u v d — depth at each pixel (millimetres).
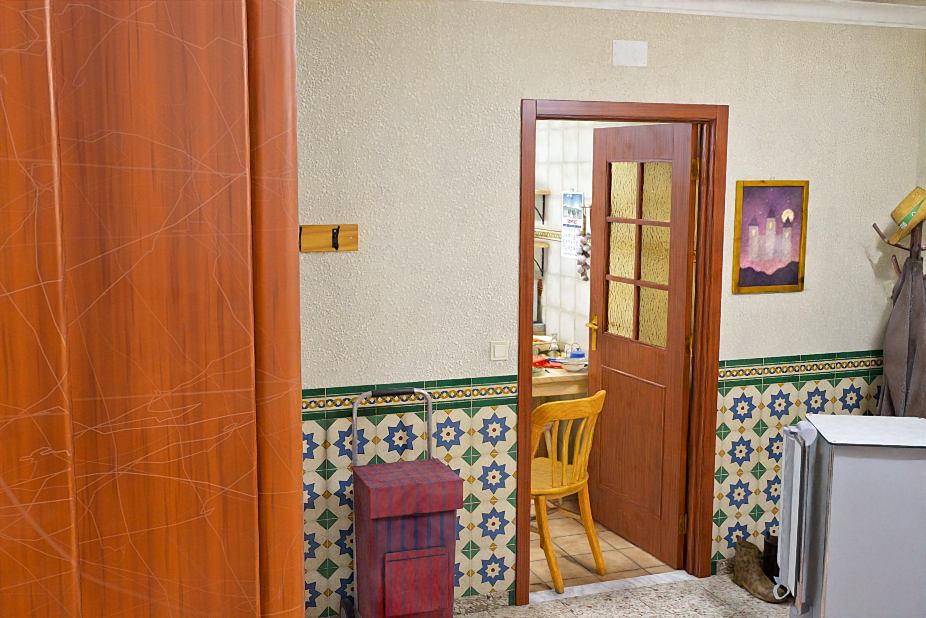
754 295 4556
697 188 4702
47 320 187
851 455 3652
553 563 4470
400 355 4028
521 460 4254
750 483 4680
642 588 4527
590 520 4694
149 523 210
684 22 4264
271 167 215
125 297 203
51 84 183
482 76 3996
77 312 200
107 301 202
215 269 208
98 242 200
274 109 214
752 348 4588
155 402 207
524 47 4040
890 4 4501
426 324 4049
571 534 5191
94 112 197
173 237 205
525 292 4162
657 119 4308
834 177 4621
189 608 215
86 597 208
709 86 4343
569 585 4556
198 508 213
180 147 203
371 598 3728
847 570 3708
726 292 4504
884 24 4597
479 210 4063
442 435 4133
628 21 4177
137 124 200
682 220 4550
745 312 4551
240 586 218
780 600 4361
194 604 215
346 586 4076
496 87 4021
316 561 4020
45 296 187
